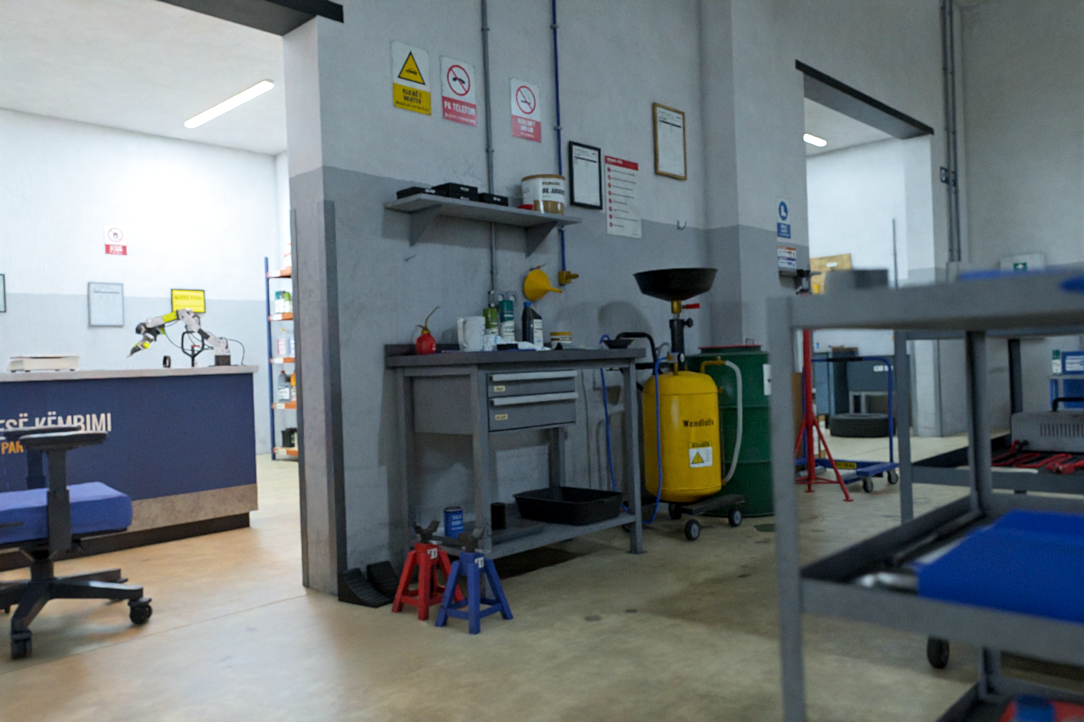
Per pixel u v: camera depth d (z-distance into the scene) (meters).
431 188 3.441
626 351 3.566
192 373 4.388
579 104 4.256
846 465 5.454
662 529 4.148
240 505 4.578
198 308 8.317
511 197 3.881
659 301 4.711
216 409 4.499
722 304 5.032
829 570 1.251
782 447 1.137
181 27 5.628
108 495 2.847
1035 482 2.012
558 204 3.790
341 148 3.220
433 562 2.914
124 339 7.819
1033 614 0.967
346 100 3.243
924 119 7.884
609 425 4.354
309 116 3.209
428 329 3.364
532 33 4.019
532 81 4.008
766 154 5.208
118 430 4.138
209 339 4.640
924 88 7.905
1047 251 8.238
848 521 4.181
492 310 3.602
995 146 8.534
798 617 1.127
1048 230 8.228
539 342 3.783
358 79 3.287
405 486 3.305
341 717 2.051
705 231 5.080
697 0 5.089
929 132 7.961
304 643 2.619
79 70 6.348
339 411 3.173
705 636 2.540
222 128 7.944
